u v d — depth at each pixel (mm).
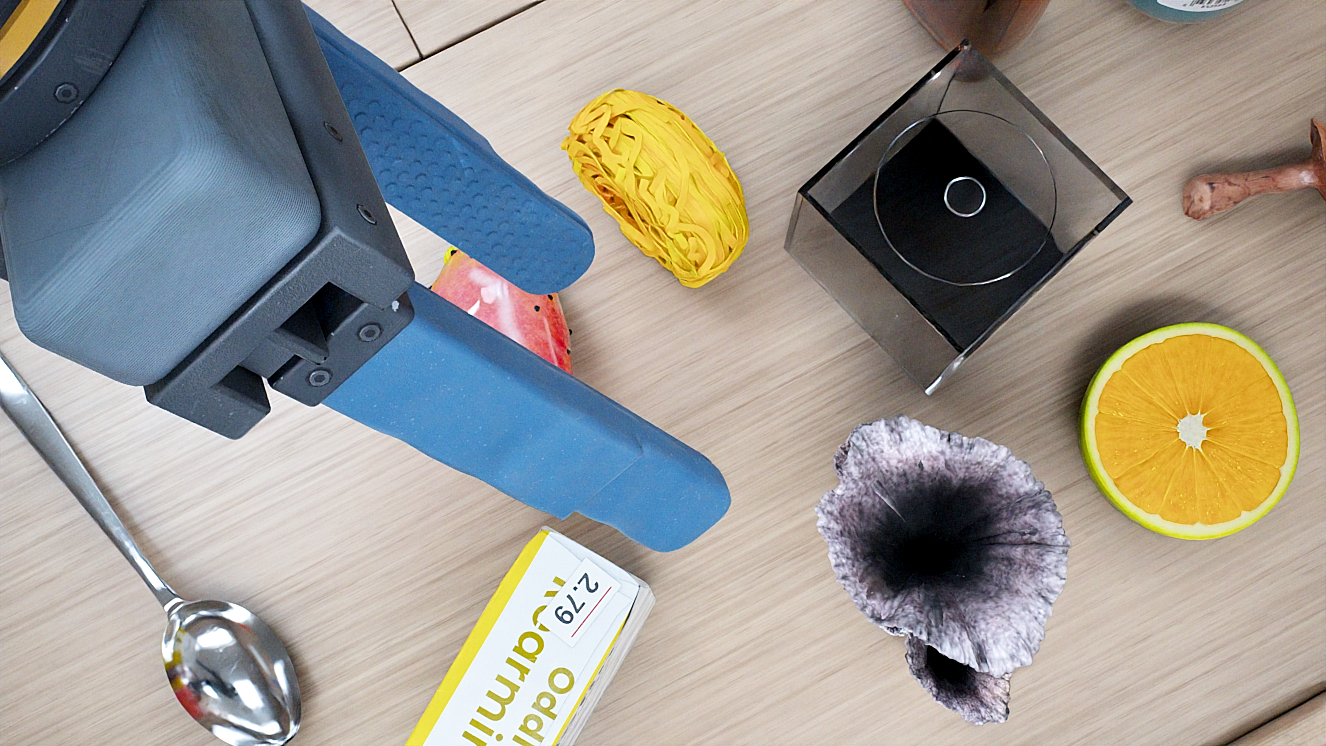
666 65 619
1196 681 577
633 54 619
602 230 608
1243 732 574
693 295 603
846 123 614
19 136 270
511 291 556
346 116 307
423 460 593
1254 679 577
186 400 279
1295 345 598
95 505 579
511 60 619
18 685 580
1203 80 616
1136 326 600
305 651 582
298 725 564
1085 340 599
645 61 619
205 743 576
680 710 577
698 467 373
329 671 580
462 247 422
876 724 576
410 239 608
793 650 580
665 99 616
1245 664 578
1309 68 616
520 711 431
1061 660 579
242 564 587
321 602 585
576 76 618
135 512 591
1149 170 610
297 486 592
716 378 598
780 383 597
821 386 597
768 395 596
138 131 257
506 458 334
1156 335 567
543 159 612
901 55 618
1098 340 599
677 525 380
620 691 578
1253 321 600
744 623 582
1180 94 615
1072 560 585
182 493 592
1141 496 556
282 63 298
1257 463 561
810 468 592
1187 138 612
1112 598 583
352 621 583
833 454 592
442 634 582
